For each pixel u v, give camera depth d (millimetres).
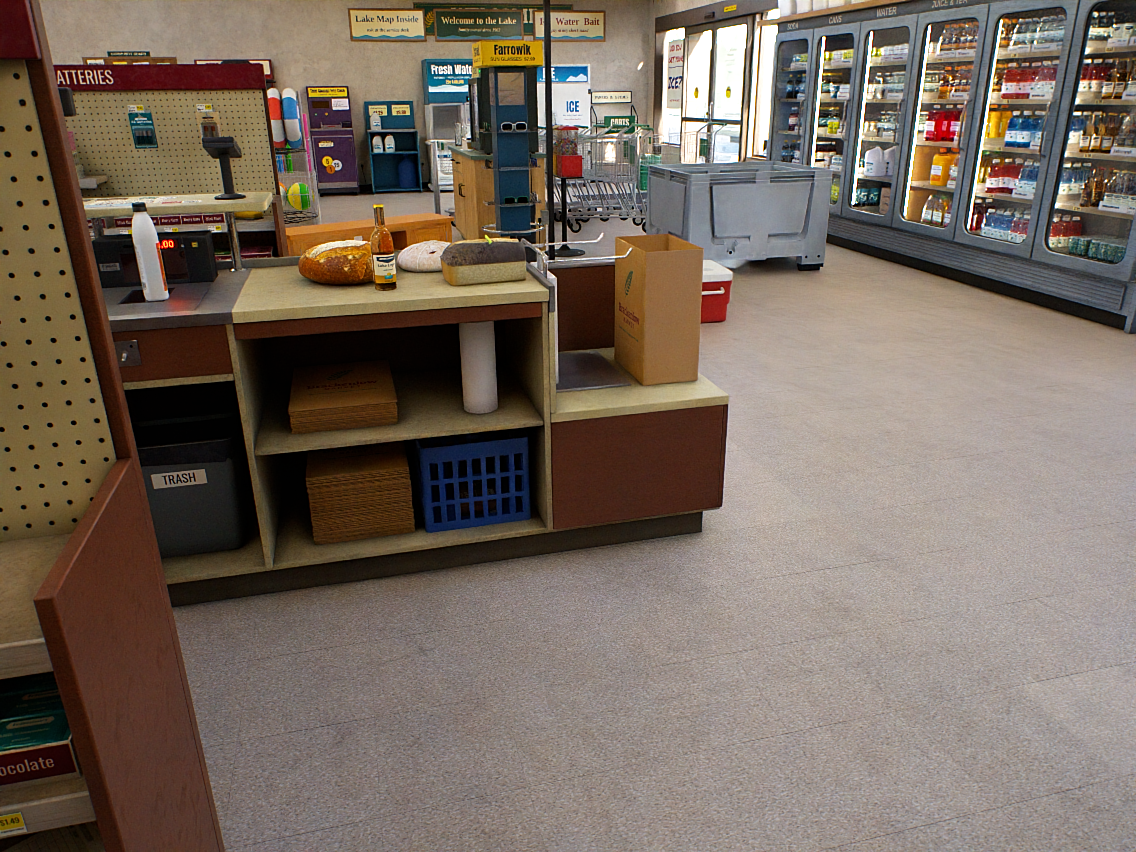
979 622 2295
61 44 11359
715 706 1994
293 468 2916
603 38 13058
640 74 13419
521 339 2651
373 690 2063
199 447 2325
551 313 2322
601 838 1644
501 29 12645
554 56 12997
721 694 2033
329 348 2801
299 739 1908
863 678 2082
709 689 2051
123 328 2055
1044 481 3113
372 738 1908
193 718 1200
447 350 2906
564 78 12494
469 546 2584
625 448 2532
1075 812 1689
